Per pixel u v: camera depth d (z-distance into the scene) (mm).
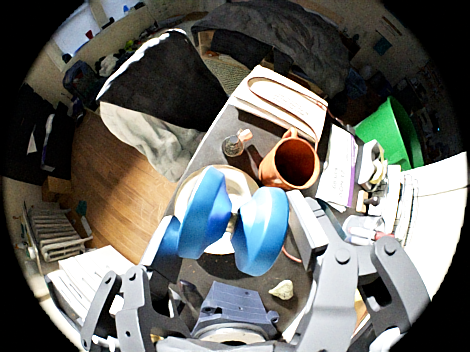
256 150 297
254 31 734
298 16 679
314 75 845
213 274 249
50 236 358
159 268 52
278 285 246
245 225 67
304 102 310
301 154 235
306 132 294
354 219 287
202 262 252
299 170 260
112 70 1070
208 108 553
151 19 1108
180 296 233
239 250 67
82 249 664
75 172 919
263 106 296
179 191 256
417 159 422
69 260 338
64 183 784
